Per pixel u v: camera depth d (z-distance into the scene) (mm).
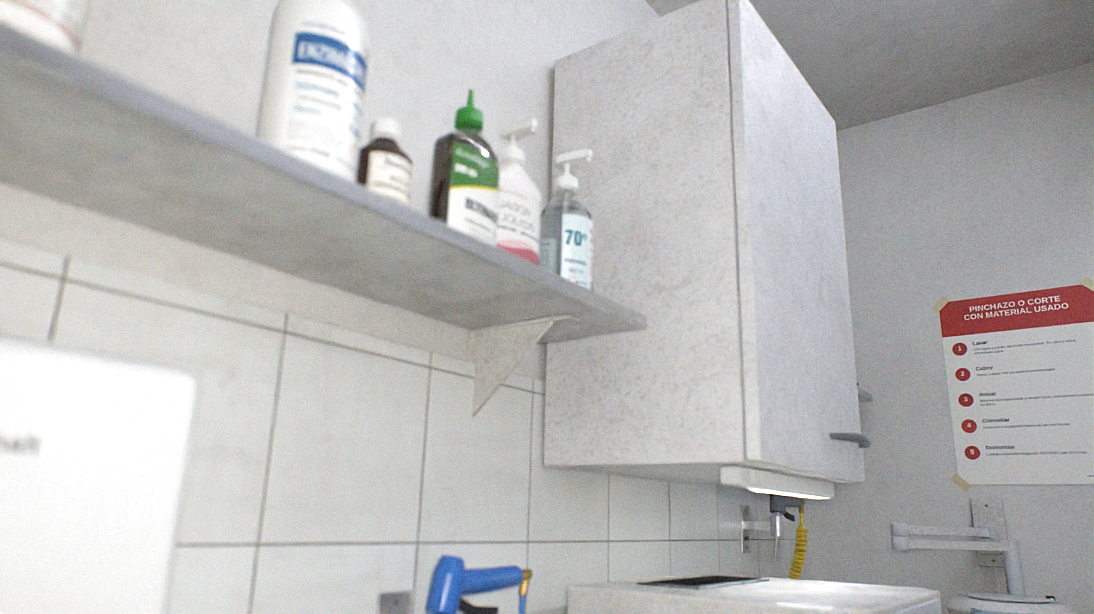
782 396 936
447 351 931
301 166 546
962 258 1769
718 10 1031
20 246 565
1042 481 1574
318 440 753
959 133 1838
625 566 1174
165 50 688
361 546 777
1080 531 1518
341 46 651
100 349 600
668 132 1034
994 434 1646
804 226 1113
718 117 991
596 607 920
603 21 1384
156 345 636
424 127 954
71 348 483
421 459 861
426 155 950
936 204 1832
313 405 754
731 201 950
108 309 609
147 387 508
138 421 500
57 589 449
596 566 1111
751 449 862
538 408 1051
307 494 734
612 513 1165
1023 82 1778
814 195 1179
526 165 1123
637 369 976
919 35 1627
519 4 1168
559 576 1036
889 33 1623
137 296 629
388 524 809
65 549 456
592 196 1089
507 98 1108
